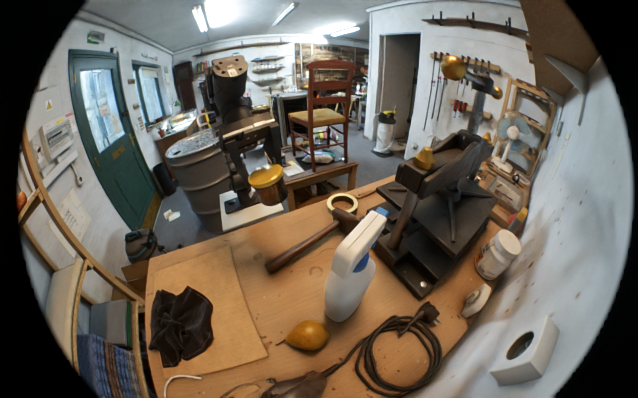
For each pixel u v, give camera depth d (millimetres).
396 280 394
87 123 501
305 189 1906
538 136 883
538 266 178
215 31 2300
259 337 281
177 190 2144
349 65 1114
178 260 414
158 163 2022
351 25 3066
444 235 334
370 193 666
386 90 2791
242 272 412
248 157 2877
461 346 230
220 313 311
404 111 3251
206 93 442
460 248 302
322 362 248
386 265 431
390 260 409
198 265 408
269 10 1925
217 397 149
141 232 935
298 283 397
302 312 338
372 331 298
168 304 281
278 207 632
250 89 4248
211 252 448
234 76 221
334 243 495
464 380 111
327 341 285
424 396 139
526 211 335
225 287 368
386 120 2491
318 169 1590
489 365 98
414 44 2614
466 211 389
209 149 1146
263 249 475
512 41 669
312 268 431
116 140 989
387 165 2593
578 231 83
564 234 128
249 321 307
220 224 1506
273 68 4045
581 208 91
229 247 468
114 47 523
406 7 1467
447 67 184
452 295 336
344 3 1815
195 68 3136
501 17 588
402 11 1558
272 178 302
